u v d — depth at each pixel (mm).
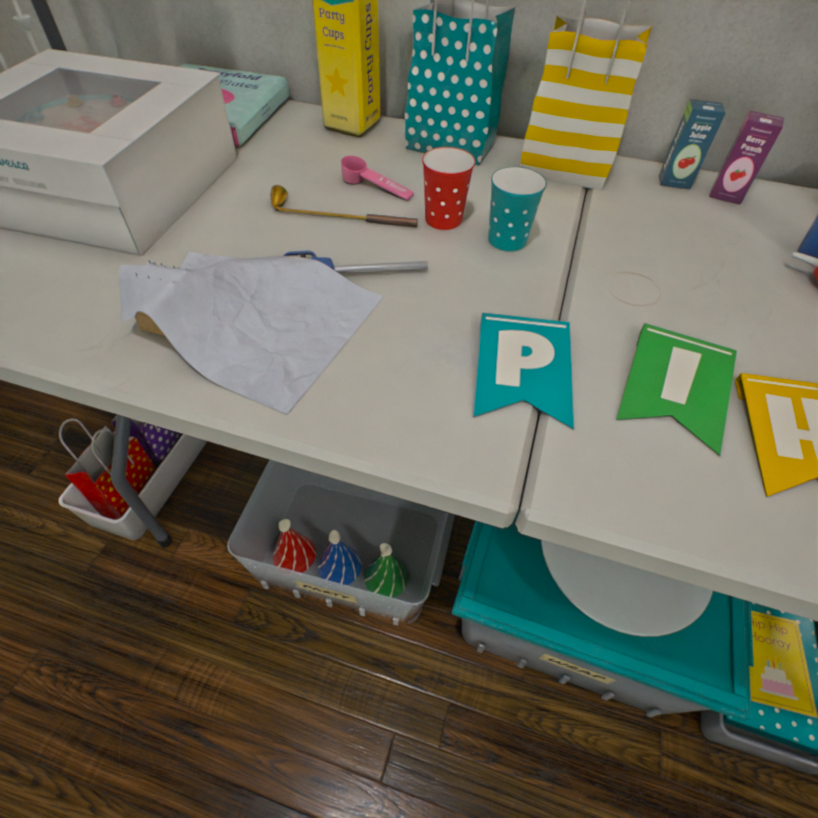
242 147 911
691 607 821
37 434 1425
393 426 548
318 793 956
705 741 1022
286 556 1166
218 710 1033
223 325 607
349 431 543
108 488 1153
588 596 828
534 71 897
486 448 534
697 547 474
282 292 664
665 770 992
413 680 1075
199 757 985
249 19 973
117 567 1204
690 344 615
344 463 526
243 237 748
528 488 513
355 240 751
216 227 761
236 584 1187
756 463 532
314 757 990
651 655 876
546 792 966
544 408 564
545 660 997
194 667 1080
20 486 1326
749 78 816
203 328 590
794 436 543
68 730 1006
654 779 982
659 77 850
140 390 569
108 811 932
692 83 842
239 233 754
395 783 968
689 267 732
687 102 863
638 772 988
